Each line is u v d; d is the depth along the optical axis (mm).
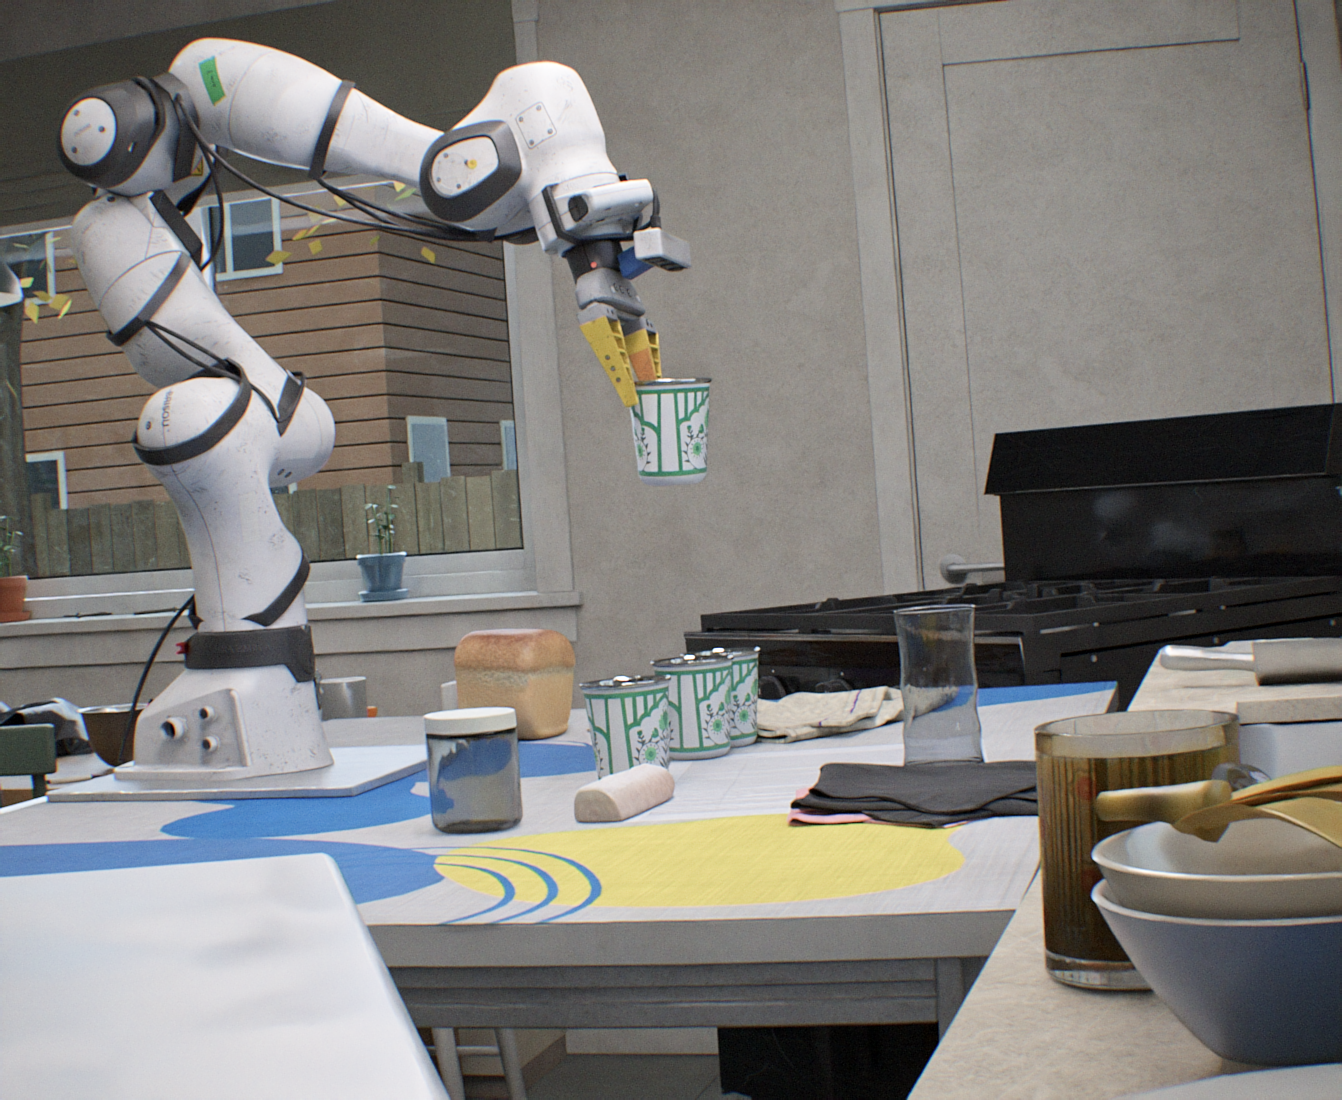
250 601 2144
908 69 4244
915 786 1690
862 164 4259
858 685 3080
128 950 751
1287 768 1767
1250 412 3290
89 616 4845
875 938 1279
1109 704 2373
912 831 1580
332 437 2268
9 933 792
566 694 2451
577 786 1982
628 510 4429
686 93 4366
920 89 4240
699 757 2109
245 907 829
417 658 4562
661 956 1311
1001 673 2830
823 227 4302
